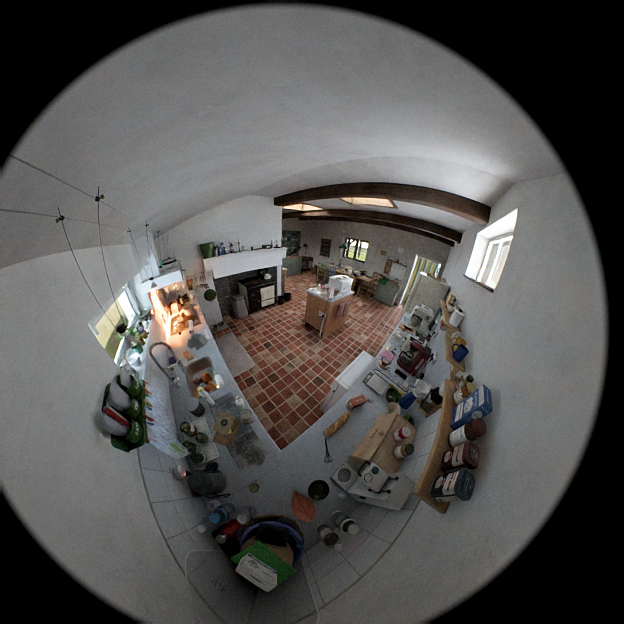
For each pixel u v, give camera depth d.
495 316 0.277
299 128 0.255
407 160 0.425
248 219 2.510
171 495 0.271
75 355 0.183
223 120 0.131
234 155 0.403
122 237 0.554
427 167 0.369
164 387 0.929
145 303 1.278
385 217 2.344
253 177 0.979
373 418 0.870
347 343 2.869
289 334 3.088
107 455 0.147
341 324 3.294
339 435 0.803
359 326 3.370
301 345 2.821
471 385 0.274
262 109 0.121
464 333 0.627
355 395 1.047
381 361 1.302
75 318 0.207
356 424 0.852
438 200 0.623
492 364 0.228
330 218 4.471
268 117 0.165
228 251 2.550
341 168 0.948
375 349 2.711
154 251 1.145
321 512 0.408
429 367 1.095
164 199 0.521
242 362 2.438
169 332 1.664
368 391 1.065
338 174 1.114
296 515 0.396
